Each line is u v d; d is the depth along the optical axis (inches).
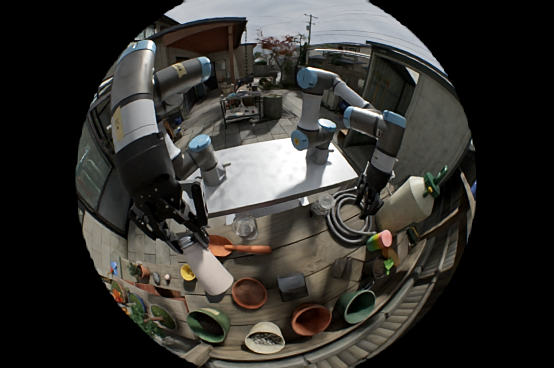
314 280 12.77
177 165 12.77
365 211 11.15
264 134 91.25
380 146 8.24
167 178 3.94
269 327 7.19
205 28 36.09
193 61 4.54
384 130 7.28
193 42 58.76
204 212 5.17
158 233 4.26
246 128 96.95
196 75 5.43
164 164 3.67
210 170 18.29
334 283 12.18
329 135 19.40
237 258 14.51
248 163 23.72
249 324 8.44
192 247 5.43
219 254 13.89
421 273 7.42
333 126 18.67
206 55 159.78
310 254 15.16
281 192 20.03
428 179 7.64
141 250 32.12
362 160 79.06
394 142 6.91
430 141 21.46
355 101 11.39
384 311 6.54
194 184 4.53
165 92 4.42
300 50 143.87
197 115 124.23
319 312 8.77
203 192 5.47
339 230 16.90
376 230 16.64
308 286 12.27
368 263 12.34
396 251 13.38
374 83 44.76
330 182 21.57
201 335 4.06
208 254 5.89
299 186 20.84
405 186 11.86
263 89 193.05
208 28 37.60
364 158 80.80
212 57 171.26
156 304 6.10
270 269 13.86
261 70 335.59
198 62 4.82
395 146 7.01
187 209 5.36
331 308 9.67
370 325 5.40
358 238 16.15
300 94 178.98
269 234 16.91
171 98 7.77
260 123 102.52
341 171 23.38
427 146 23.94
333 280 12.49
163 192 3.96
